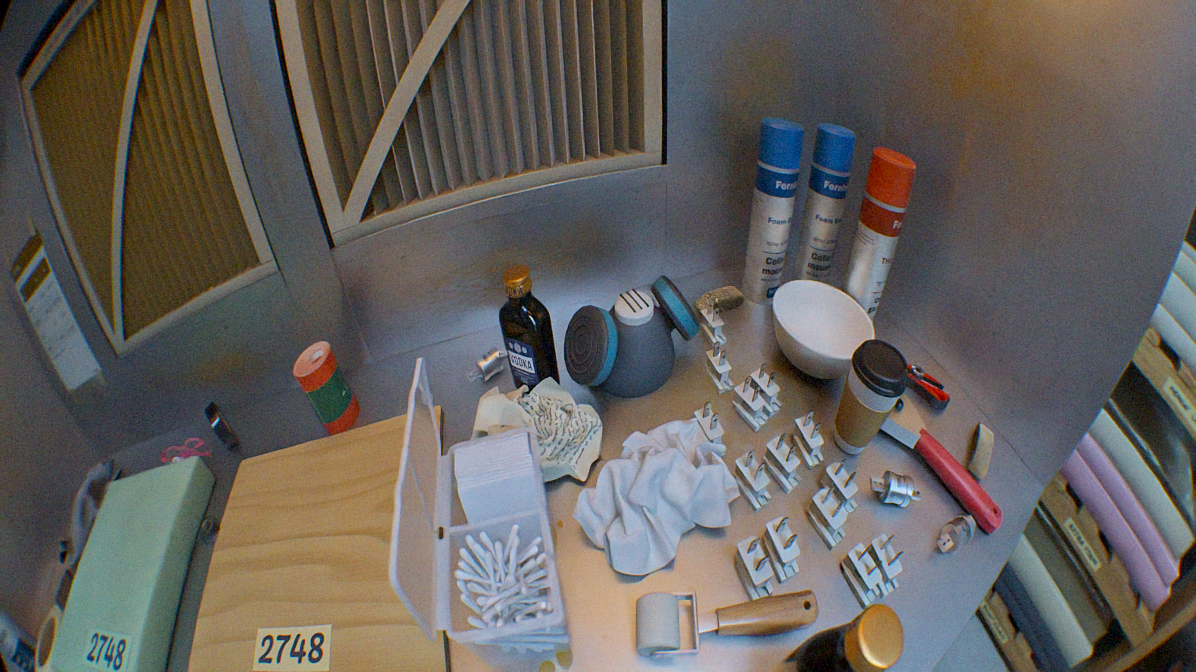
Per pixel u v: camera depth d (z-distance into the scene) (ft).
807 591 0.855
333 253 1.358
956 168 1.187
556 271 1.823
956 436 1.184
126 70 0.498
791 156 1.462
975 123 1.025
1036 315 0.916
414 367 1.669
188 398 1.292
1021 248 0.945
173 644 0.572
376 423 1.374
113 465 0.961
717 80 1.564
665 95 1.560
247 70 0.843
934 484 1.062
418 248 1.521
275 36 0.847
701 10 1.367
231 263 1.196
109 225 0.709
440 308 1.703
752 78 1.602
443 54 1.268
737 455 1.272
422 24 1.161
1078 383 0.730
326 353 1.275
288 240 1.248
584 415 1.297
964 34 0.924
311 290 1.399
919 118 1.308
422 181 1.443
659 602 0.844
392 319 1.635
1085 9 0.362
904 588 0.843
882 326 1.719
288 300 1.368
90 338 0.768
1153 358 0.788
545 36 1.372
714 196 1.892
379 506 1.110
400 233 1.444
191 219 0.997
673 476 1.075
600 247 1.836
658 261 1.990
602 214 1.749
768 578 0.891
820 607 0.870
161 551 0.680
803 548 1.005
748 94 1.642
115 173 0.629
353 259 1.411
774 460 1.194
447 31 1.137
